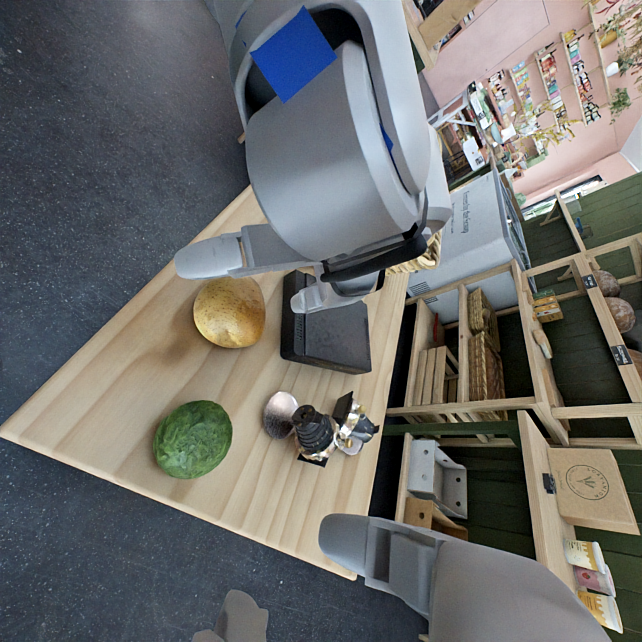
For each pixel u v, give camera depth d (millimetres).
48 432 213
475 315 2011
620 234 2117
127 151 1137
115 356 255
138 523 856
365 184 78
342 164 76
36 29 1022
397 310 662
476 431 1399
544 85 5594
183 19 1550
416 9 1521
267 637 1023
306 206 87
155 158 1214
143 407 260
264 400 350
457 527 1546
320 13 84
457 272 2225
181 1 1576
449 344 2486
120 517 832
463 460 1784
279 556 1132
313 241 98
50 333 831
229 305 287
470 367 1779
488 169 3021
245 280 311
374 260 129
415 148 81
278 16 74
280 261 178
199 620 898
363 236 95
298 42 76
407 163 81
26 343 791
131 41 1284
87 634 728
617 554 1204
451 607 62
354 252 146
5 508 690
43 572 705
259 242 174
